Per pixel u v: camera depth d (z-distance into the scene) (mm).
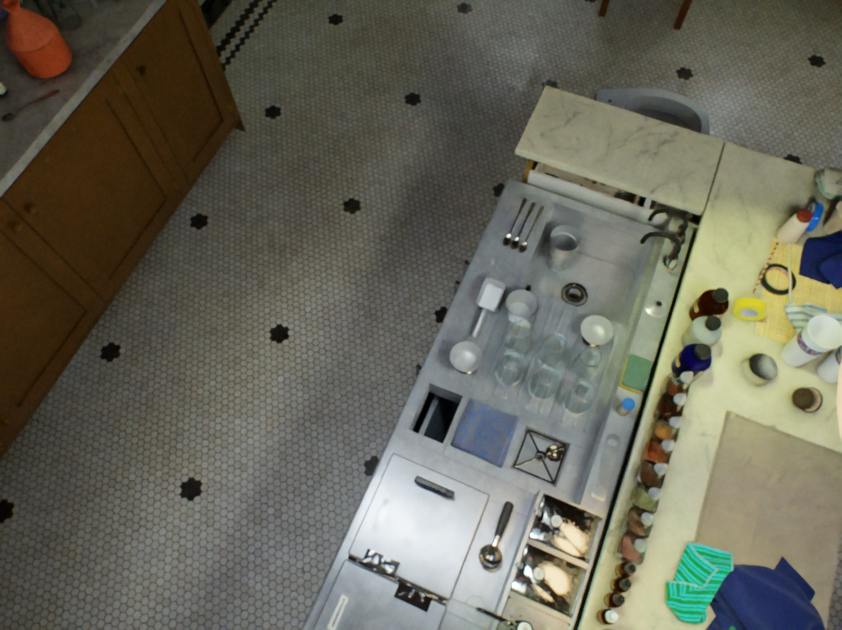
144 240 2875
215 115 3048
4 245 2187
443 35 3609
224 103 3066
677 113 2843
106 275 2734
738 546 1580
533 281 2318
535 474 1855
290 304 2920
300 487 2582
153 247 3049
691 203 1999
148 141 2662
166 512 2545
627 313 2104
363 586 1669
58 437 2672
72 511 2548
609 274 2328
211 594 2420
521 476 1803
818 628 1472
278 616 2387
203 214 3124
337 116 3372
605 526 2512
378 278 2973
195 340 2850
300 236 3069
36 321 2453
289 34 3619
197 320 2890
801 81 3452
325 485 2584
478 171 3220
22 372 2481
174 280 2975
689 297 1864
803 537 1588
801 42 3570
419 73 3493
